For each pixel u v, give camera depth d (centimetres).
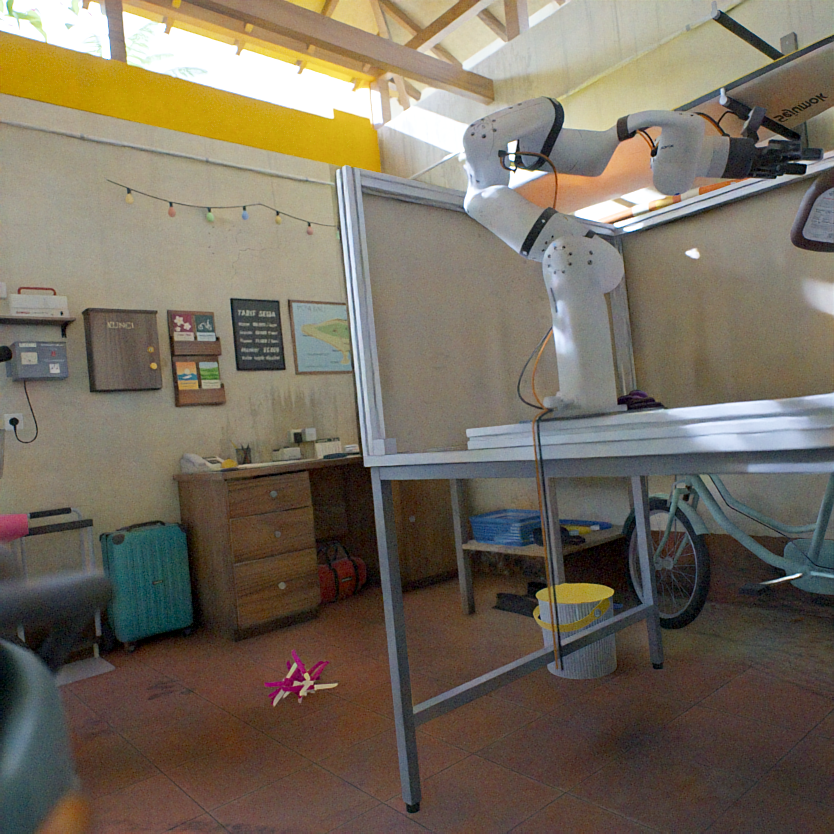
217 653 288.8
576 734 183.5
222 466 303.2
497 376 189.6
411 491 367.0
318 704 222.1
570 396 114.9
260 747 194.5
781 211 190.7
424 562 369.1
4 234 302.8
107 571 307.9
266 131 393.4
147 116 348.8
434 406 173.9
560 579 271.7
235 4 270.7
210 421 358.0
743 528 280.9
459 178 392.6
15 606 28.6
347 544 405.4
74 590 32.4
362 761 180.1
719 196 199.9
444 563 378.3
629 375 225.1
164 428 342.1
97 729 219.1
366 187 159.4
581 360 115.4
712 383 208.2
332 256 416.5
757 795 147.1
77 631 54.6
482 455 128.0
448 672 239.6
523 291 200.1
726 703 193.4
